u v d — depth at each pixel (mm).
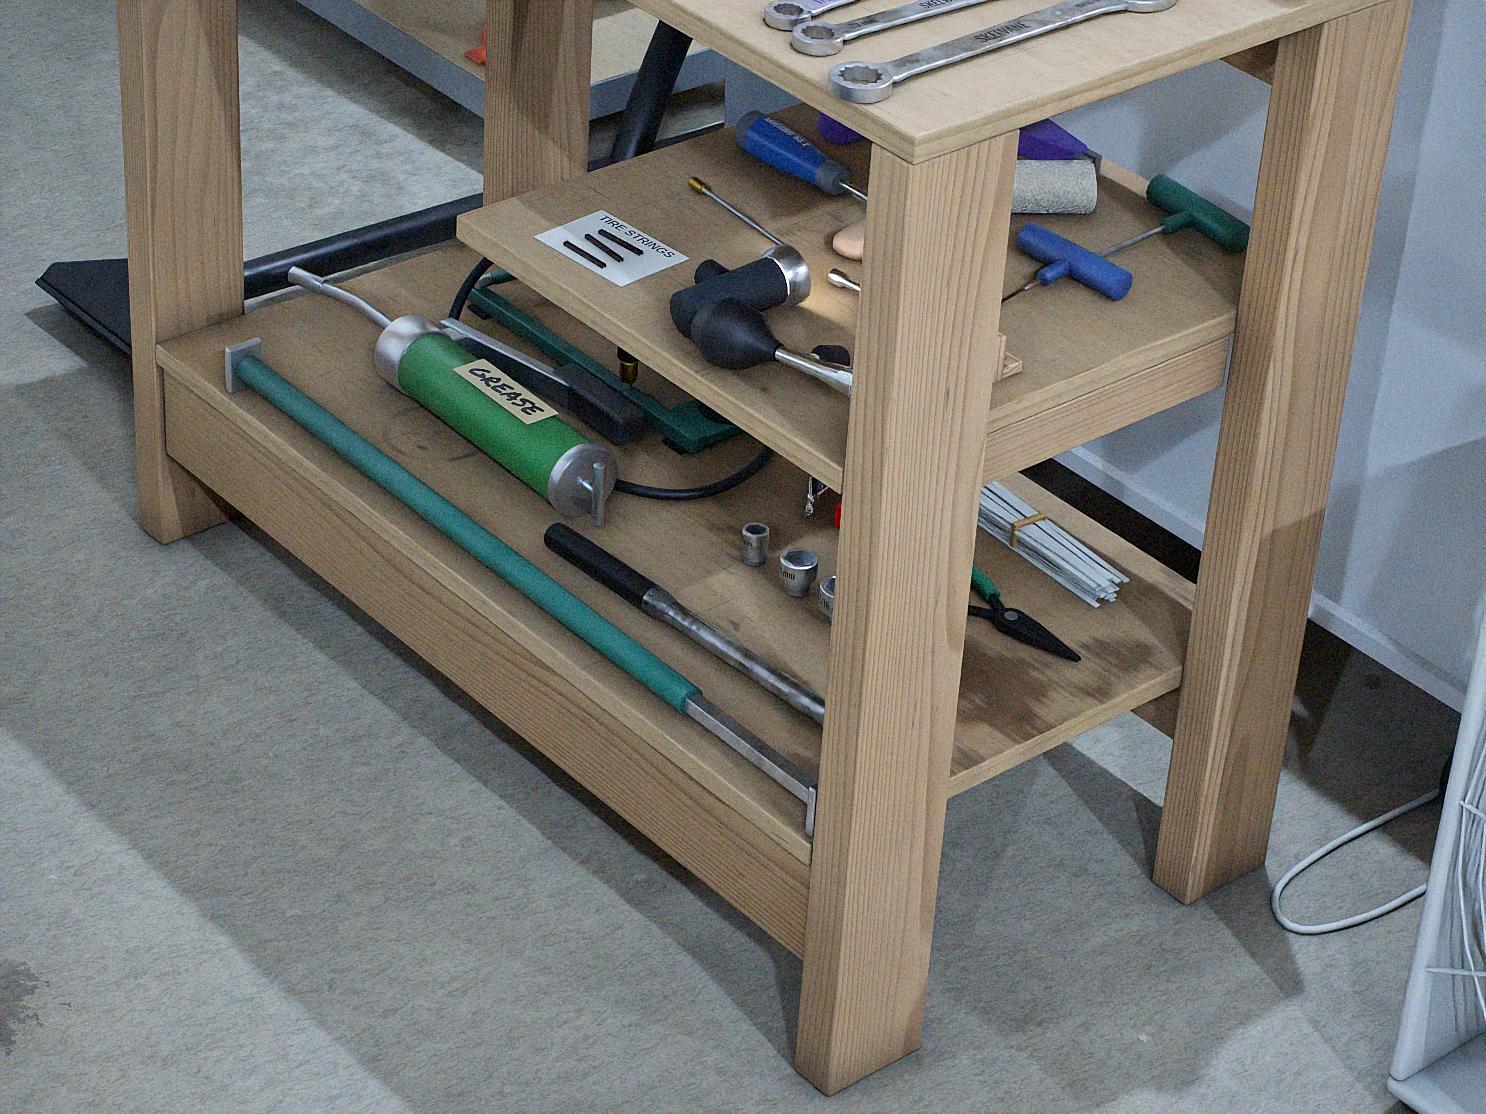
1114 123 2859
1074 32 2231
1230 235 2519
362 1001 2570
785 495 2793
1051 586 2707
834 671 2337
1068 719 2564
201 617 2960
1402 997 2639
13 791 2751
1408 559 2761
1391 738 2911
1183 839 2689
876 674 2318
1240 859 2733
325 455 2804
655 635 2623
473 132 3721
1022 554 2738
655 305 2422
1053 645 2626
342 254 3381
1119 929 2687
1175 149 2814
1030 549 2736
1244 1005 2621
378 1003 2569
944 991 2616
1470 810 2370
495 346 2881
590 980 2604
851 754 2353
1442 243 2629
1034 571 2723
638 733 2548
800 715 2550
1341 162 2395
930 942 2505
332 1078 2501
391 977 2594
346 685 2892
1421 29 2578
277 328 2964
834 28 2195
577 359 2914
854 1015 2485
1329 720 2928
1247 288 2446
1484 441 2660
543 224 2509
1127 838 2781
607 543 2722
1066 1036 2581
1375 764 2880
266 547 3052
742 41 2197
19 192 3556
